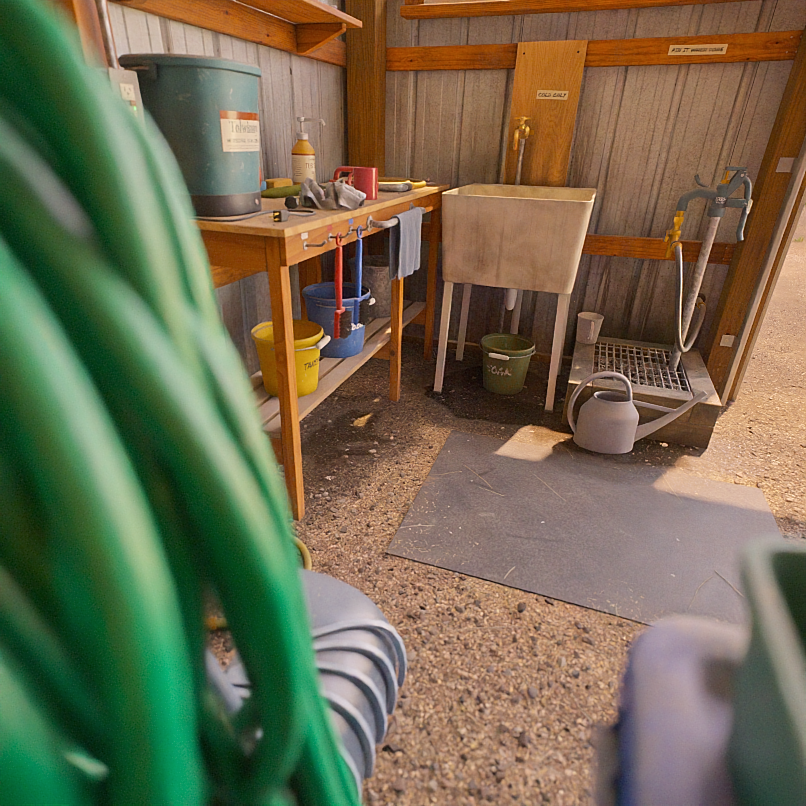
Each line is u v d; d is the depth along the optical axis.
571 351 2.821
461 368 2.729
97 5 1.098
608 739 0.341
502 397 2.434
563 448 2.044
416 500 1.732
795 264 5.238
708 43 2.102
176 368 0.208
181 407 0.205
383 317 2.485
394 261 1.848
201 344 0.273
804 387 2.621
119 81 1.141
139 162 0.197
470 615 1.327
